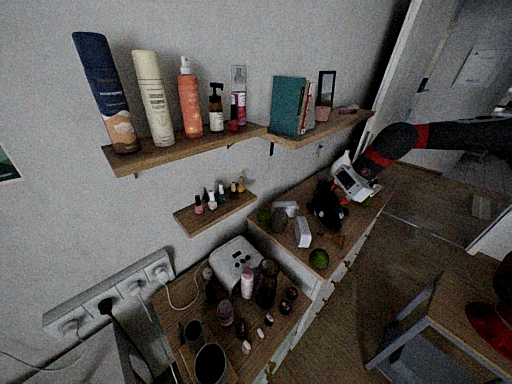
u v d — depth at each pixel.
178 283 0.758
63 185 0.417
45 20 0.310
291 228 0.883
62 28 0.326
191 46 0.473
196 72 0.508
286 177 1.098
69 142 0.394
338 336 1.223
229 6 0.494
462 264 1.671
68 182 0.421
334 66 0.949
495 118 0.506
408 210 2.288
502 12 2.144
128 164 0.354
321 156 1.314
